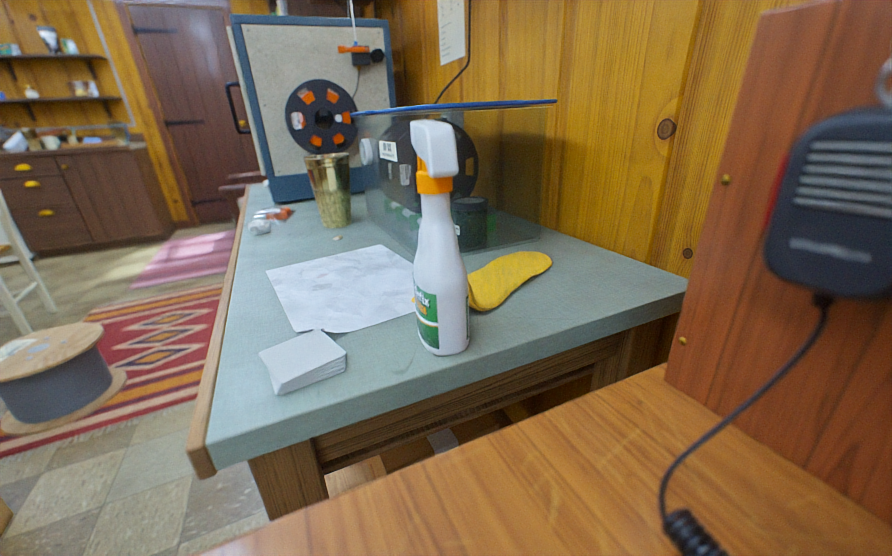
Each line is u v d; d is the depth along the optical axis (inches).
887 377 8.25
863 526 8.77
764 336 10.25
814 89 8.32
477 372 15.19
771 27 8.76
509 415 44.25
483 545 8.79
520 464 10.73
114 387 60.97
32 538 39.58
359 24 40.82
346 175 32.33
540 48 27.02
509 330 16.55
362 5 57.00
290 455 14.43
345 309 19.13
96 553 37.81
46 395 53.51
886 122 6.45
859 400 8.76
